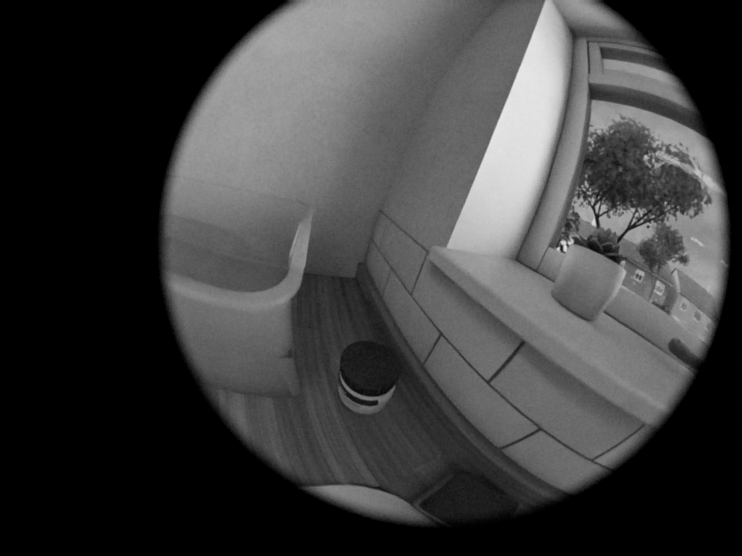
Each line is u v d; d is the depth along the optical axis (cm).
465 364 14.7
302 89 16.5
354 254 38.7
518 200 26.4
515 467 5.7
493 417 10.6
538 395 8.8
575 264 14.2
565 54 19.4
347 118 25.4
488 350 13.4
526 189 26.8
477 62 22.4
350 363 12.3
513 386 10.6
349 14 9.9
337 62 17.3
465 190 19.8
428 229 23.7
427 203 25.0
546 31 13.1
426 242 23.6
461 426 11.5
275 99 13.9
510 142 20.0
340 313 27.2
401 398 16.7
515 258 34.4
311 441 5.2
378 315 27.0
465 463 8.4
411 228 27.1
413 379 17.8
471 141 20.3
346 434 8.5
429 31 21.8
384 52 21.0
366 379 11.4
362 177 33.0
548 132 25.1
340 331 23.4
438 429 13.0
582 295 12.8
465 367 14.6
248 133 13.2
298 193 25.6
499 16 19.1
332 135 25.3
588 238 14.8
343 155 28.5
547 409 7.7
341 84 20.8
